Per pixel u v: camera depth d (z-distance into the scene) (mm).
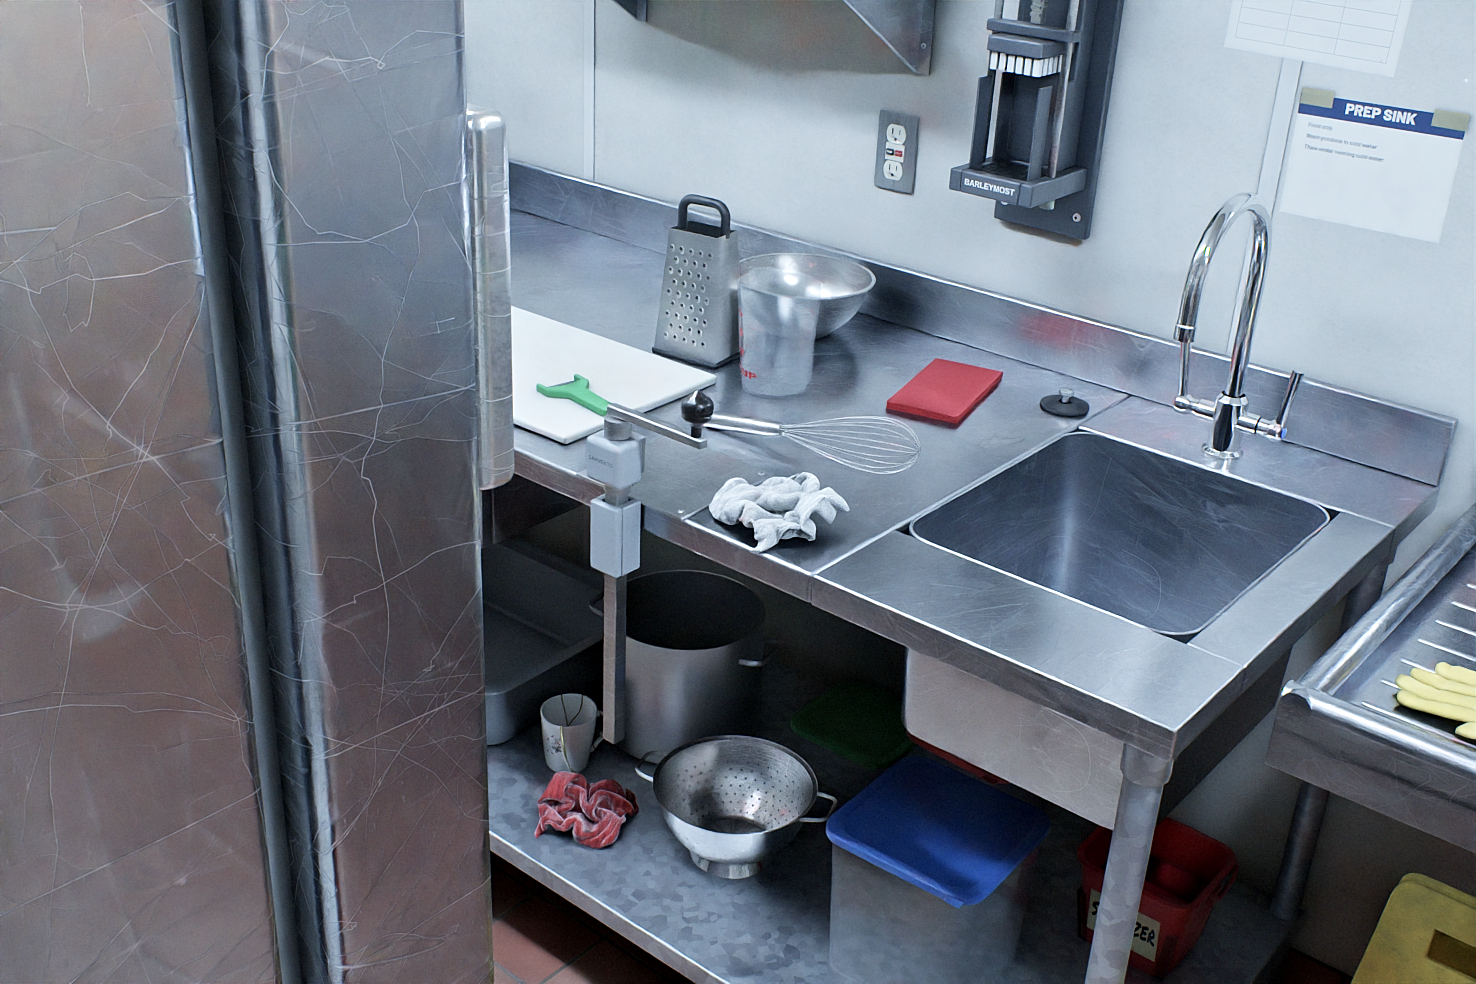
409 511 348
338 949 377
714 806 2357
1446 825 1396
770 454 1953
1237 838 2328
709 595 2642
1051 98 2089
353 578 341
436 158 322
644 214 2694
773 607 2816
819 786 2467
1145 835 1556
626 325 2359
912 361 2275
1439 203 1861
